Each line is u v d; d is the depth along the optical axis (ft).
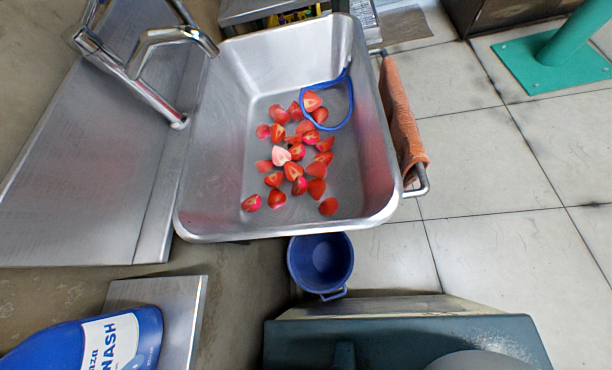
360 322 1.640
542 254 2.769
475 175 3.329
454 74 4.172
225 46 1.318
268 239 2.331
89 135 0.726
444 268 2.915
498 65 4.059
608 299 2.481
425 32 4.765
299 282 2.314
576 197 2.950
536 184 3.112
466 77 4.090
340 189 1.212
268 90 1.611
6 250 0.519
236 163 1.326
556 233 2.830
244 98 1.566
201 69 1.232
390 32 4.988
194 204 0.958
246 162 1.412
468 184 3.295
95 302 0.713
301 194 1.172
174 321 0.661
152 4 1.078
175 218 0.858
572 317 2.479
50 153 0.621
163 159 1.002
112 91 0.822
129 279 0.750
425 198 3.335
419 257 3.025
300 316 1.932
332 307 2.157
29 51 0.632
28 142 0.590
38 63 0.648
